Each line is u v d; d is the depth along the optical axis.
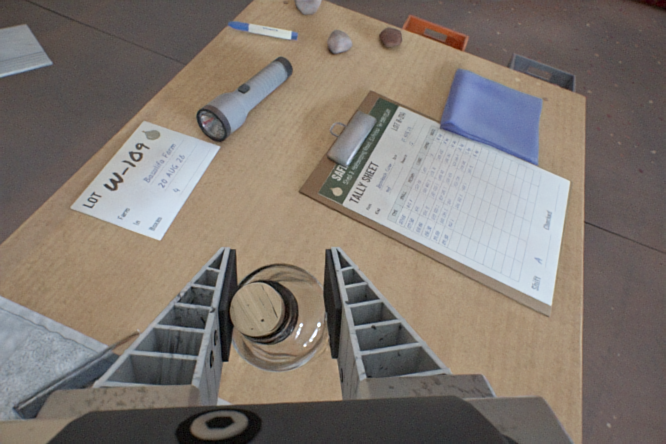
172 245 0.457
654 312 1.613
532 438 0.064
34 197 1.472
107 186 0.483
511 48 2.523
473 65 0.742
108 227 0.457
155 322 0.108
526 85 0.733
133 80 1.871
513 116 0.669
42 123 1.658
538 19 2.778
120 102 1.785
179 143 0.535
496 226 0.536
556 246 0.533
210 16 2.229
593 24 2.856
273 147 0.559
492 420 0.067
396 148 0.586
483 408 0.069
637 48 2.760
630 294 1.643
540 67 1.993
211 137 0.546
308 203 0.517
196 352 0.108
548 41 2.638
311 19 0.743
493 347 0.449
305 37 0.710
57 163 1.565
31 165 1.543
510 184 0.582
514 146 0.624
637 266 1.728
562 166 0.629
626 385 1.428
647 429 1.356
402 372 0.108
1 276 0.410
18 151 1.568
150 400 0.081
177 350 0.109
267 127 0.578
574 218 0.574
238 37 0.681
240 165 0.534
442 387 0.088
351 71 0.677
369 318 0.123
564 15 2.866
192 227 0.473
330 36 0.681
